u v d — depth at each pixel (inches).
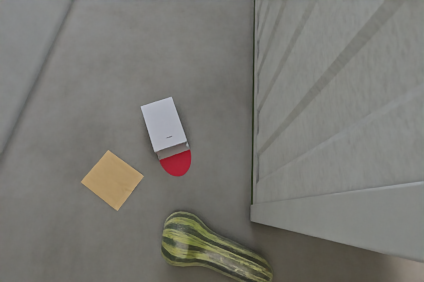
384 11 8.30
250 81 37.94
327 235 10.28
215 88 37.46
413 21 7.19
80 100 36.79
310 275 27.02
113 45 41.28
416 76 6.91
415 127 6.45
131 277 27.11
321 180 11.68
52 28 41.12
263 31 33.88
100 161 32.72
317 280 26.82
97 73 38.86
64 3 43.64
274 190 20.03
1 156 33.18
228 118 35.28
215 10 44.55
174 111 32.59
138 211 30.03
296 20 17.89
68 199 30.71
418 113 6.40
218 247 24.33
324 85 12.79
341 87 11.08
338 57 11.08
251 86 37.55
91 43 41.51
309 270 27.22
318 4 14.65
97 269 27.46
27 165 32.62
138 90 37.44
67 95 37.18
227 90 37.29
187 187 31.19
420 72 6.78
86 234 28.99
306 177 13.54
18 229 29.29
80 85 37.93
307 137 14.62
